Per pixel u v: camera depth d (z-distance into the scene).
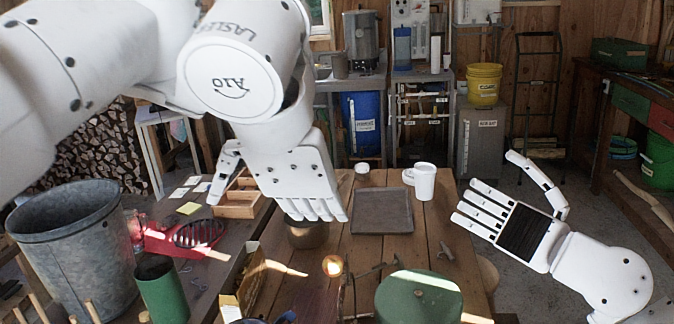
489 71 2.651
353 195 1.450
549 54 2.901
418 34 3.053
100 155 3.135
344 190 1.525
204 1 3.314
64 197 1.060
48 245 0.835
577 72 2.967
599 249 0.443
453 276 1.032
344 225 1.298
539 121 3.368
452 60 3.113
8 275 2.292
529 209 0.553
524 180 3.031
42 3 0.191
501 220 2.551
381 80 2.673
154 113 2.493
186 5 0.248
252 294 0.963
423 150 3.033
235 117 0.290
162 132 3.450
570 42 3.067
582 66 2.813
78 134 3.093
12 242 1.851
